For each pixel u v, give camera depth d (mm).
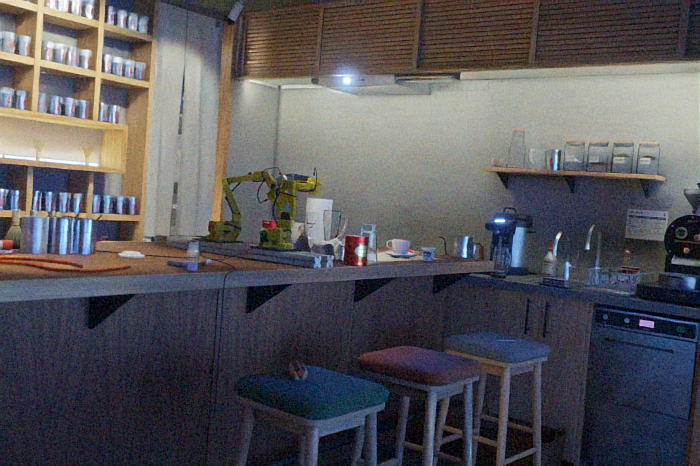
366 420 2126
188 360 2477
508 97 4303
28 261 2103
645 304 3238
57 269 1937
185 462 2510
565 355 3474
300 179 2995
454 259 3532
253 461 2772
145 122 4392
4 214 3764
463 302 3801
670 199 3761
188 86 4772
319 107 5159
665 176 3777
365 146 4917
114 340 2241
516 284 3602
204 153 4926
